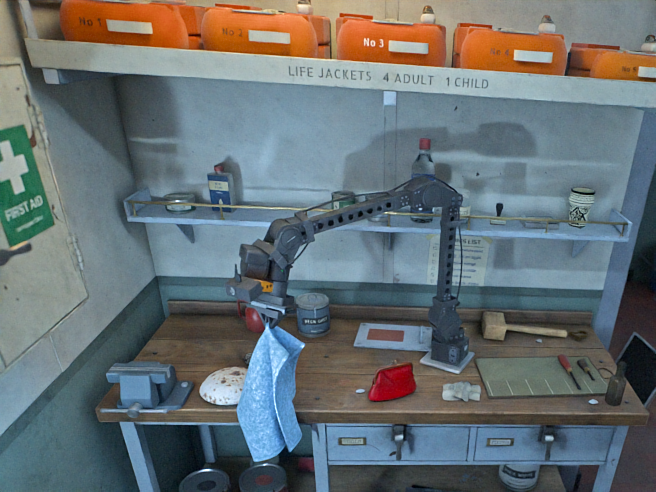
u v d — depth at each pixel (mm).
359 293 1991
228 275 1920
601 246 1966
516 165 1797
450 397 1618
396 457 1618
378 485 2231
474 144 1754
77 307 1161
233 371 1571
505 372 1758
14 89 956
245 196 1785
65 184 1363
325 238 1877
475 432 1662
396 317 2030
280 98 1645
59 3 1327
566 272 2008
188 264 1889
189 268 1896
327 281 1954
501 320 1958
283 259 1290
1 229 930
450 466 2357
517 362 1818
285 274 1316
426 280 1984
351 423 1555
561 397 1662
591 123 1747
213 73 1221
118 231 1632
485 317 1963
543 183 1834
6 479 1170
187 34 1292
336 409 1535
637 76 1331
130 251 1710
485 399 1626
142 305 1799
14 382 1190
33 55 1179
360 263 1932
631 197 1881
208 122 1664
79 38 1207
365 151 1741
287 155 1730
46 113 1284
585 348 1946
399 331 1941
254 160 1730
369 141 1726
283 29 1233
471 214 1871
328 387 1626
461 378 1717
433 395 1626
